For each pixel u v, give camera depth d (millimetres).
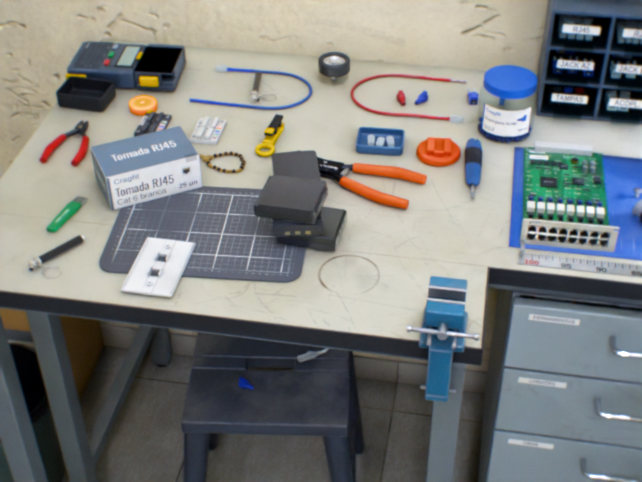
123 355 2576
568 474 1745
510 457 1745
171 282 1449
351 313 1408
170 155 1597
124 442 2357
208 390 1876
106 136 1760
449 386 1377
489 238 1535
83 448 2007
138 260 1487
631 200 1604
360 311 1411
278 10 1930
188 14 1970
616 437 1668
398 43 1928
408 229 1553
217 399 1859
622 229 1547
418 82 1896
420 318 1400
